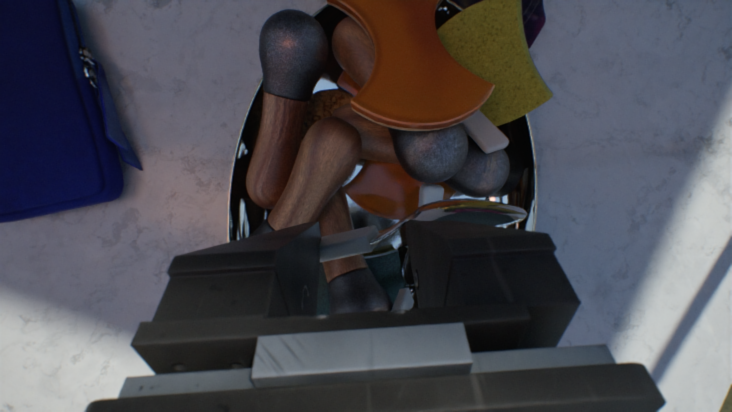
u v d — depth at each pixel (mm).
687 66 367
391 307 282
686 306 377
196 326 77
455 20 291
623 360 375
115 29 333
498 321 76
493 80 293
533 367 74
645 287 373
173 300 86
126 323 343
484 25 283
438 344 72
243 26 340
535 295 84
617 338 374
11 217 310
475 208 150
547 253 93
